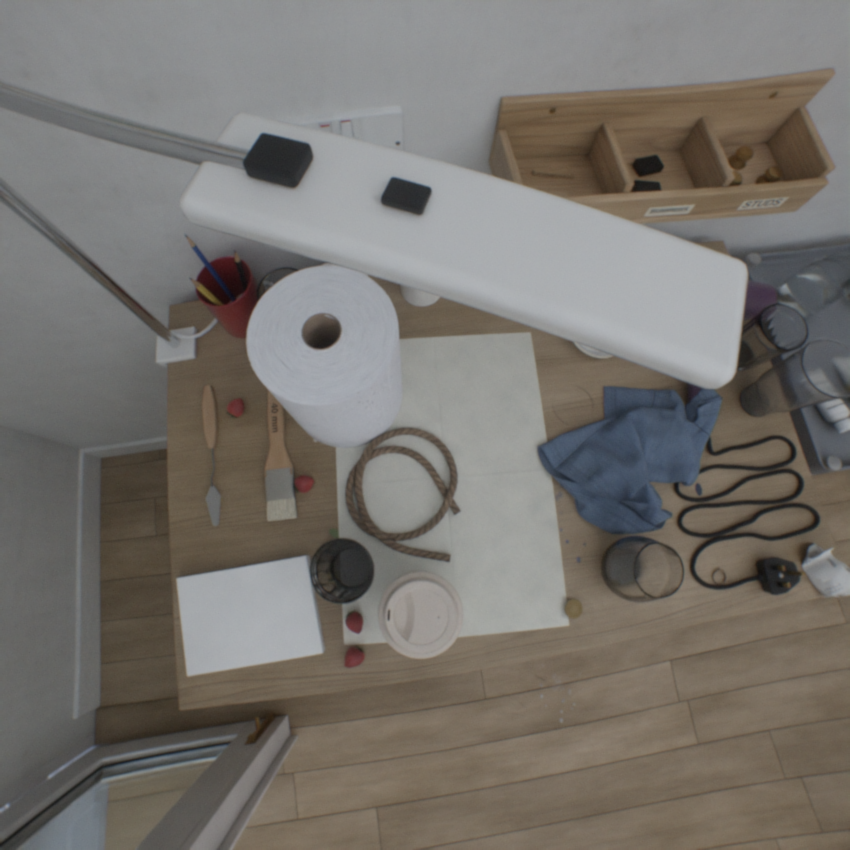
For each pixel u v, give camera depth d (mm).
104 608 1382
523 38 412
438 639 486
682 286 218
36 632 1143
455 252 220
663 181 547
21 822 948
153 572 1415
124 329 798
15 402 1008
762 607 603
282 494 627
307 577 593
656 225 738
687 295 216
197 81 404
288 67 407
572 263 219
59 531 1279
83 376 943
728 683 1347
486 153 549
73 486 1369
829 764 1294
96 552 1409
